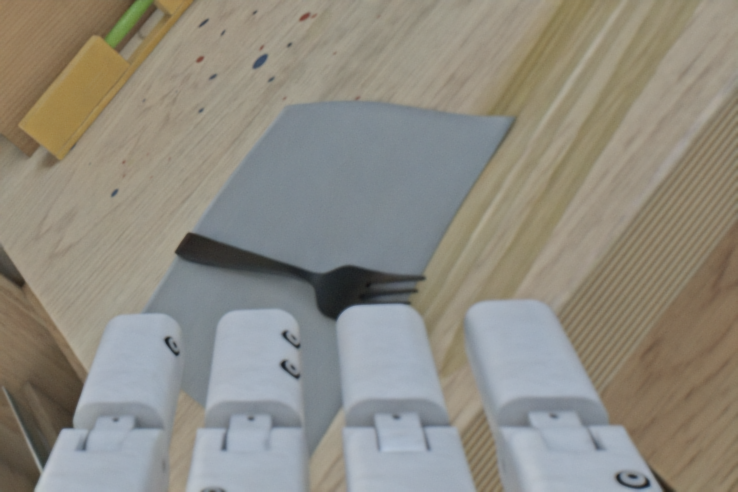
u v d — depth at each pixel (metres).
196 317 0.453
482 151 0.379
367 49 0.500
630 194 0.314
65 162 0.720
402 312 0.157
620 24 0.371
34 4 0.771
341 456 0.332
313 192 0.449
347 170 0.441
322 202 0.439
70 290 0.572
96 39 0.727
